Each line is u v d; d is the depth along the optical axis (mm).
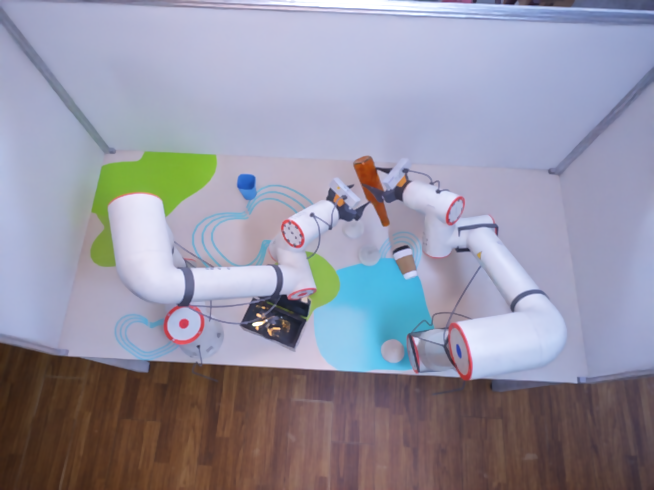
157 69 1330
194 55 1270
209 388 2152
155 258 952
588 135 1509
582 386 2160
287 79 1341
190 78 1359
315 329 1524
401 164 1215
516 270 1062
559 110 1409
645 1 2636
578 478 2025
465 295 1565
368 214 1669
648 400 2139
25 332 1333
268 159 1747
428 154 1677
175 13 1139
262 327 1490
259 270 1122
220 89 1398
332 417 2110
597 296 1450
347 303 1555
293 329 1500
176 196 1692
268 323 1506
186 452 2057
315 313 1543
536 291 998
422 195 1192
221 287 1043
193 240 1632
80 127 1573
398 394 2145
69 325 1526
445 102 1401
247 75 1334
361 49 1218
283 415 2112
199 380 2165
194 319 1321
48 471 2029
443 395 2144
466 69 1267
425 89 1351
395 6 1077
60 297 1503
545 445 2071
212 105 1474
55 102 1423
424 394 2146
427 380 2167
